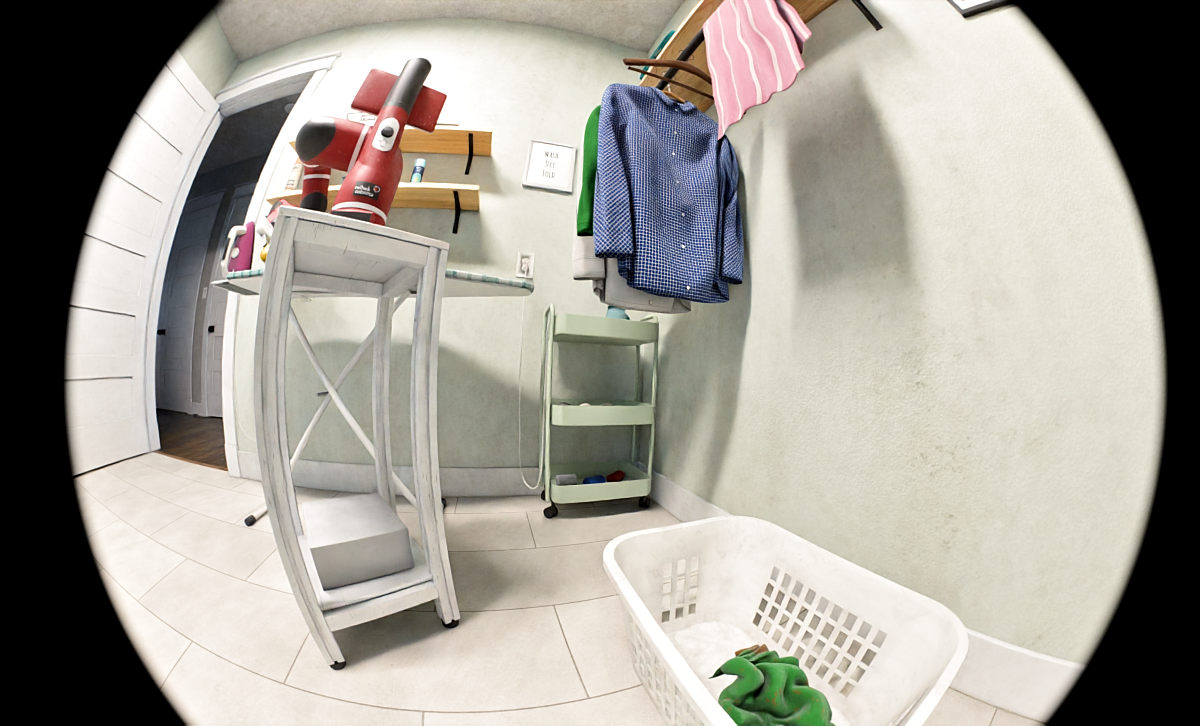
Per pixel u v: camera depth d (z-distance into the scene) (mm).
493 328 1356
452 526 1020
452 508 1171
